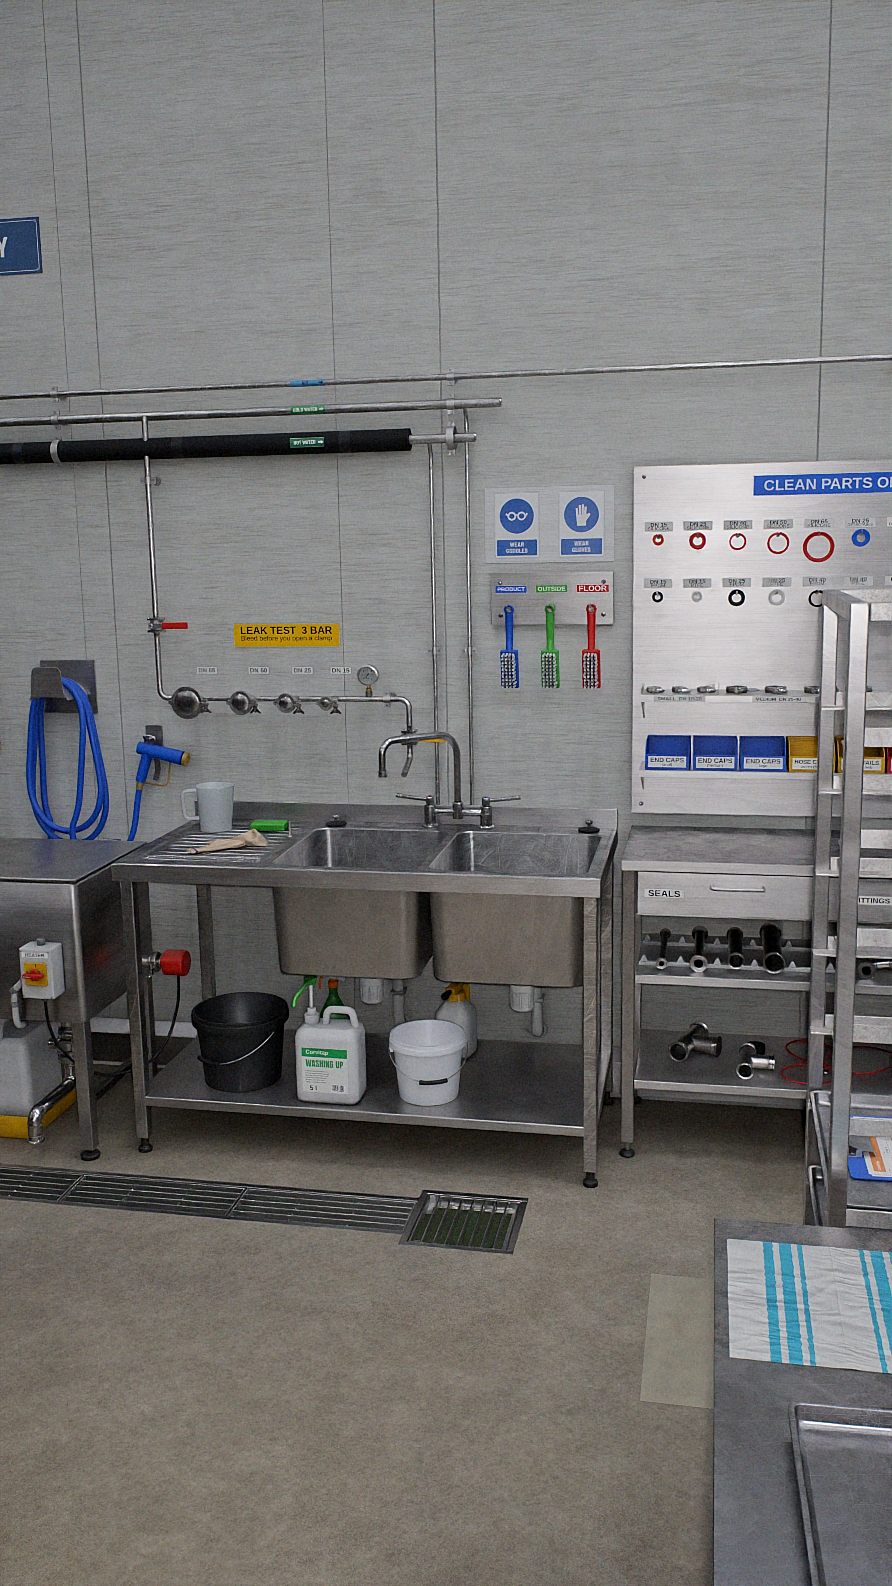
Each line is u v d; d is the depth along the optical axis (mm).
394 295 4048
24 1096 4097
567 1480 2558
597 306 3936
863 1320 1587
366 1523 2456
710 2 3729
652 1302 3147
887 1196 1980
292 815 4339
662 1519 2451
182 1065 4174
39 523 4412
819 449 3883
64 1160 3937
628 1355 2945
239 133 4054
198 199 4115
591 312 3942
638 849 3841
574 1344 2989
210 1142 4037
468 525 4101
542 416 4024
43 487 4387
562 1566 2344
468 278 3995
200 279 4158
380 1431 2709
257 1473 2594
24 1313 3152
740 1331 1570
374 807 4278
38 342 4301
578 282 3934
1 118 4193
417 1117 3777
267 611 4309
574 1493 2523
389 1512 2482
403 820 4266
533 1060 4160
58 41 4114
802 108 3731
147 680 4436
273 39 3984
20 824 4628
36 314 4285
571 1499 2507
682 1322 3064
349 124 3984
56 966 3782
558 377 3994
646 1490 2527
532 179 3908
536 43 3839
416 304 4040
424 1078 3814
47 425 4345
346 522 4204
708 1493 2516
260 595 4304
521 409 4033
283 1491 2543
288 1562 2365
